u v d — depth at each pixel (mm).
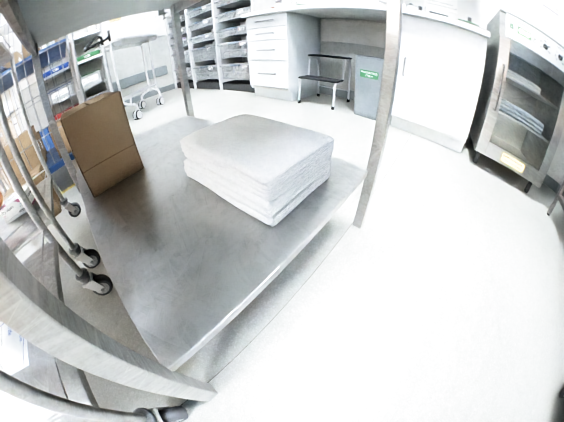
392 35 344
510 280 464
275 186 394
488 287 475
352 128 1418
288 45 1601
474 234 652
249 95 2253
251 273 363
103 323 467
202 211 487
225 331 485
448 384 306
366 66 1348
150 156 730
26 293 64
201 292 336
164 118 1860
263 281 351
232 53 2225
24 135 710
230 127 561
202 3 2086
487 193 846
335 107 1816
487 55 813
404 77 1171
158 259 386
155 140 848
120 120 530
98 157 519
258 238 422
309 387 376
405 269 585
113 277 350
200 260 385
